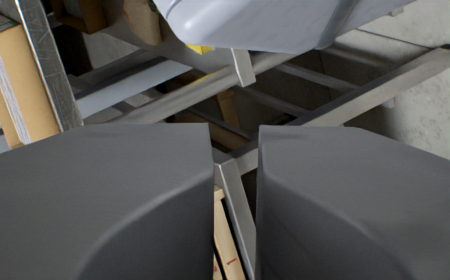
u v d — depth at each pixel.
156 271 0.084
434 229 0.075
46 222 0.075
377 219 0.077
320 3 1.174
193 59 1.952
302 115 2.092
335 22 1.243
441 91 2.209
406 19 2.205
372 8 1.291
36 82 1.620
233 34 1.110
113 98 2.154
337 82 2.181
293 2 1.125
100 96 2.138
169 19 1.079
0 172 0.090
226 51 1.806
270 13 1.116
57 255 0.069
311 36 1.256
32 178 0.088
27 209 0.078
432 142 2.329
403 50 2.269
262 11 1.098
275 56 1.836
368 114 2.529
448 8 2.056
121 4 2.164
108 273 0.074
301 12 1.165
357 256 0.077
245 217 1.907
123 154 0.098
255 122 3.142
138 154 0.098
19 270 0.067
